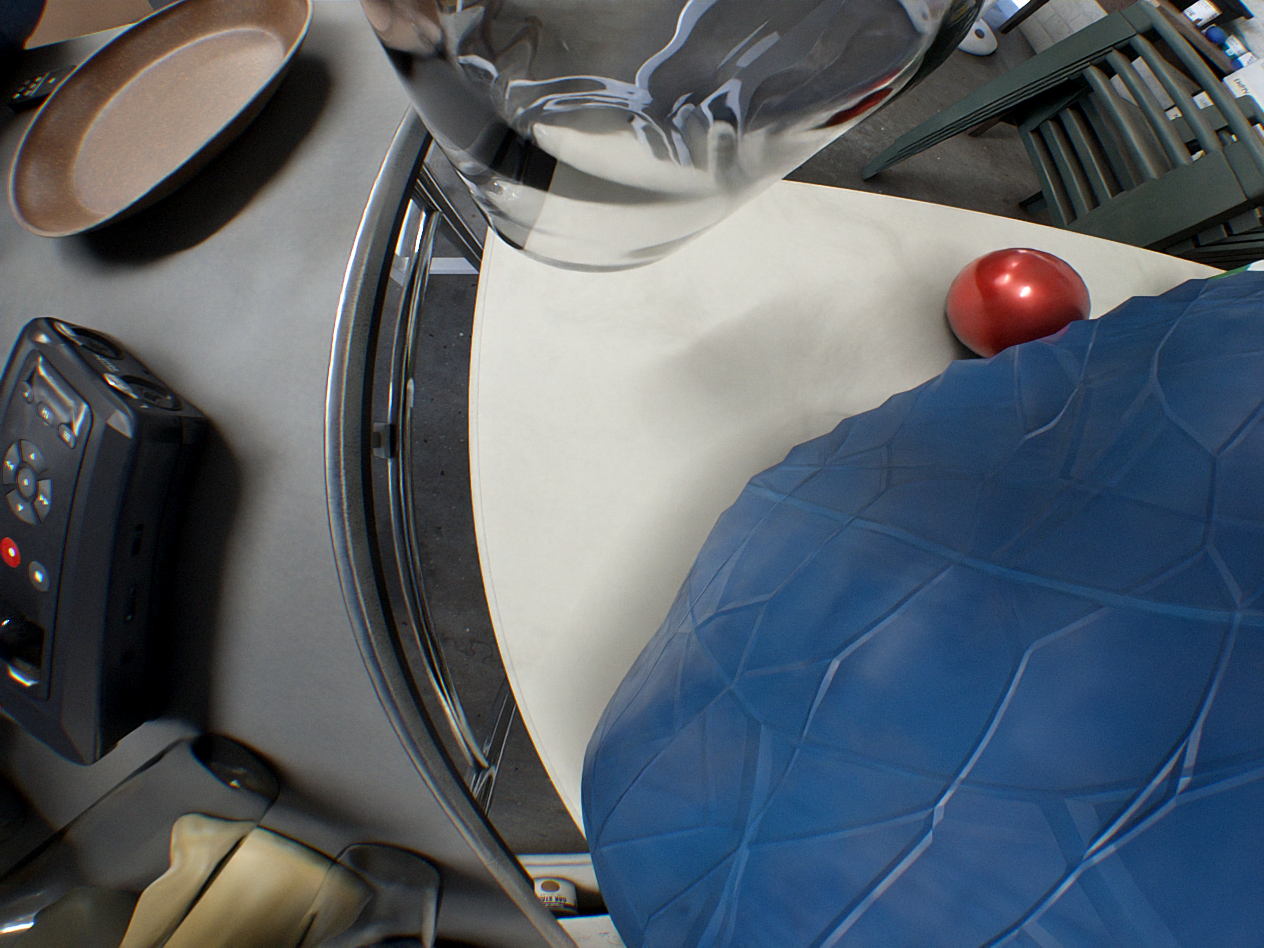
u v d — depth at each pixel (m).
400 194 0.125
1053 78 0.667
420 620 0.187
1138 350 0.081
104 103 0.055
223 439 0.073
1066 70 0.638
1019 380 0.099
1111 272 0.279
